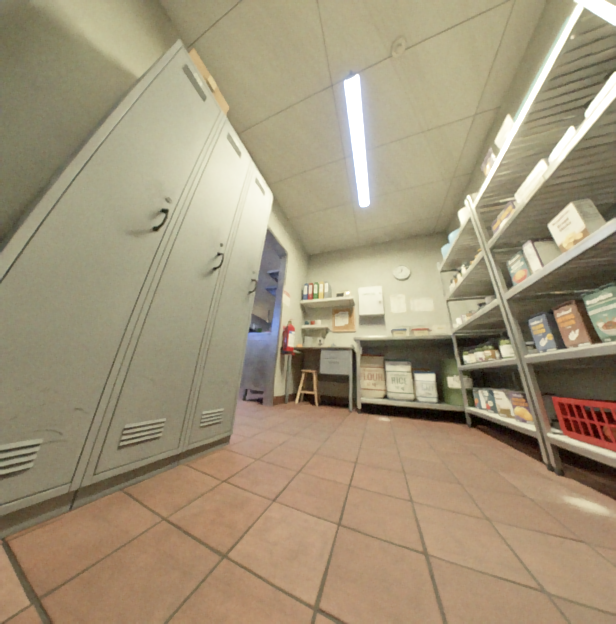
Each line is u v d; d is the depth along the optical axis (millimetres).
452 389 1819
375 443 1079
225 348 934
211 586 297
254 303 6565
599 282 821
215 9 1113
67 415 422
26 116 616
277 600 286
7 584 263
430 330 2315
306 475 687
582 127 570
